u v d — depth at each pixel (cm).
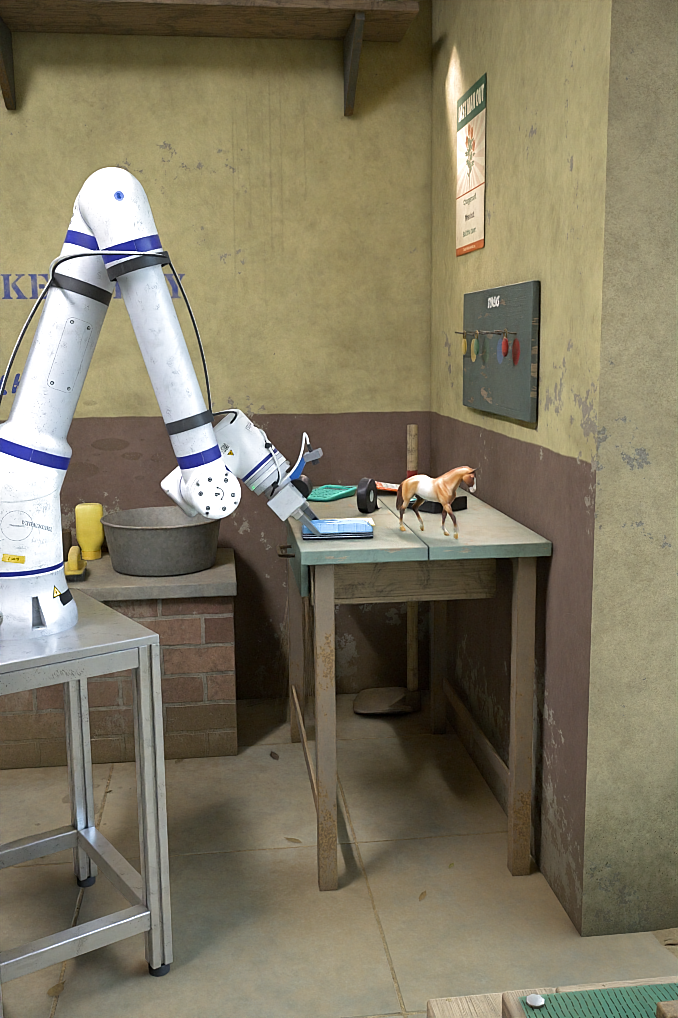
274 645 331.5
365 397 321.7
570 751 201.9
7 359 306.0
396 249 315.2
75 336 193.5
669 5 171.3
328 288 314.6
